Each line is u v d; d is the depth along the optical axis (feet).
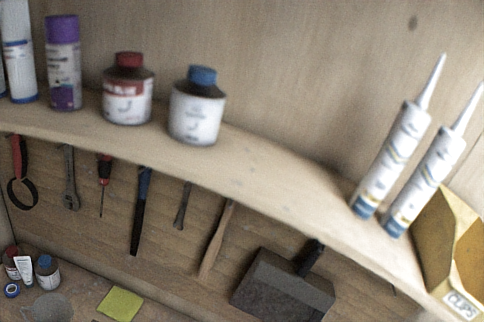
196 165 1.418
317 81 1.176
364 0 0.650
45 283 3.773
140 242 3.086
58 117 1.737
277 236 2.133
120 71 1.406
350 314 2.152
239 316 3.080
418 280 1.012
